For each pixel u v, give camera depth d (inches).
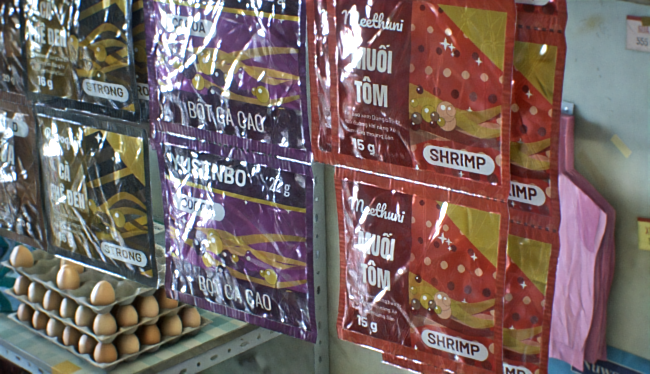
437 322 23.22
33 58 30.18
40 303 97.61
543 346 22.93
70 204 30.46
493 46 21.11
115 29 28.40
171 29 25.97
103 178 29.57
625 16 81.07
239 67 25.15
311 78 23.75
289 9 24.17
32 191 32.19
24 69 30.48
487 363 22.93
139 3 28.07
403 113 22.30
